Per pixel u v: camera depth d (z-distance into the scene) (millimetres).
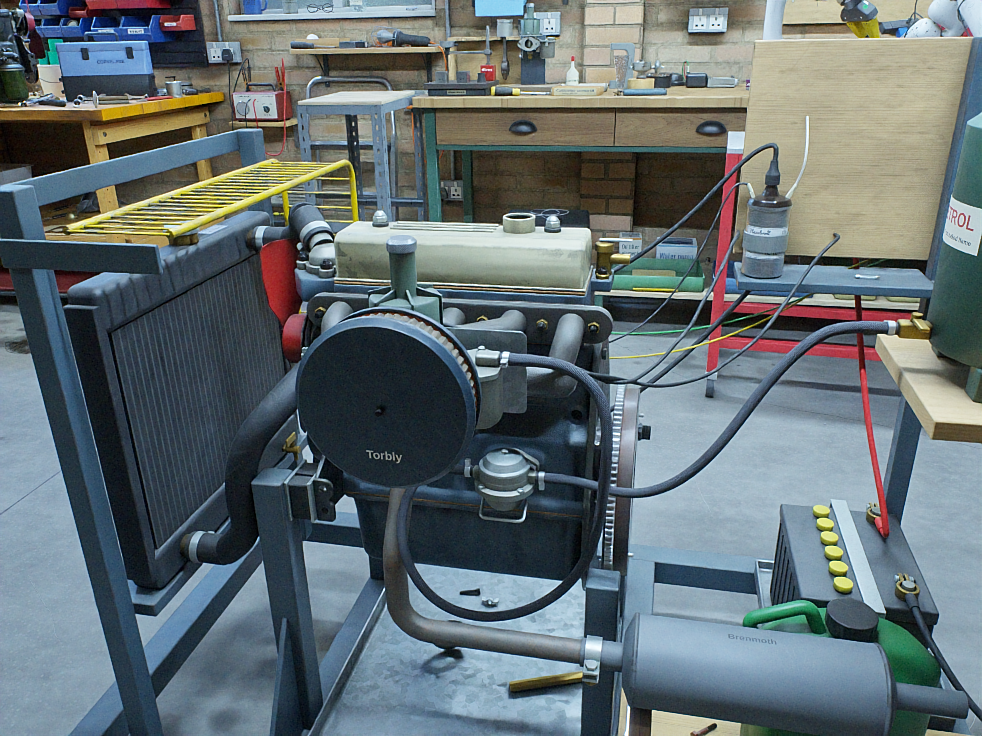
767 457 2230
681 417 2469
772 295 2950
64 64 3235
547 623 1321
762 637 892
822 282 1131
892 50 1060
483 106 2844
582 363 953
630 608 1360
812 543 1205
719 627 911
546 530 1043
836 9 3030
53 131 3977
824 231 1166
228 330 1185
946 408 712
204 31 3619
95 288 903
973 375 724
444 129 2943
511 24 3148
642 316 3337
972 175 693
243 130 1268
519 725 1128
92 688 1486
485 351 785
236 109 3548
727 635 895
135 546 1022
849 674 848
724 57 3205
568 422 982
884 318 2703
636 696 890
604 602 962
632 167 3339
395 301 747
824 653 868
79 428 919
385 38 3310
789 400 2565
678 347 3007
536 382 885
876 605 1067
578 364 955
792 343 2468
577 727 1123
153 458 1025
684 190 3435
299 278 1017
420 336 685
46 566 1832
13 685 1496
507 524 1052
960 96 1064
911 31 2444
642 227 3536
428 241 943
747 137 1139
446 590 1404
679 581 1484
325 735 1119
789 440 2319
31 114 2984
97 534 963
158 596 1048
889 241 1152
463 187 3571
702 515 1972
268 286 1068
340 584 1752
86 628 1637
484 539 1072
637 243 3294
